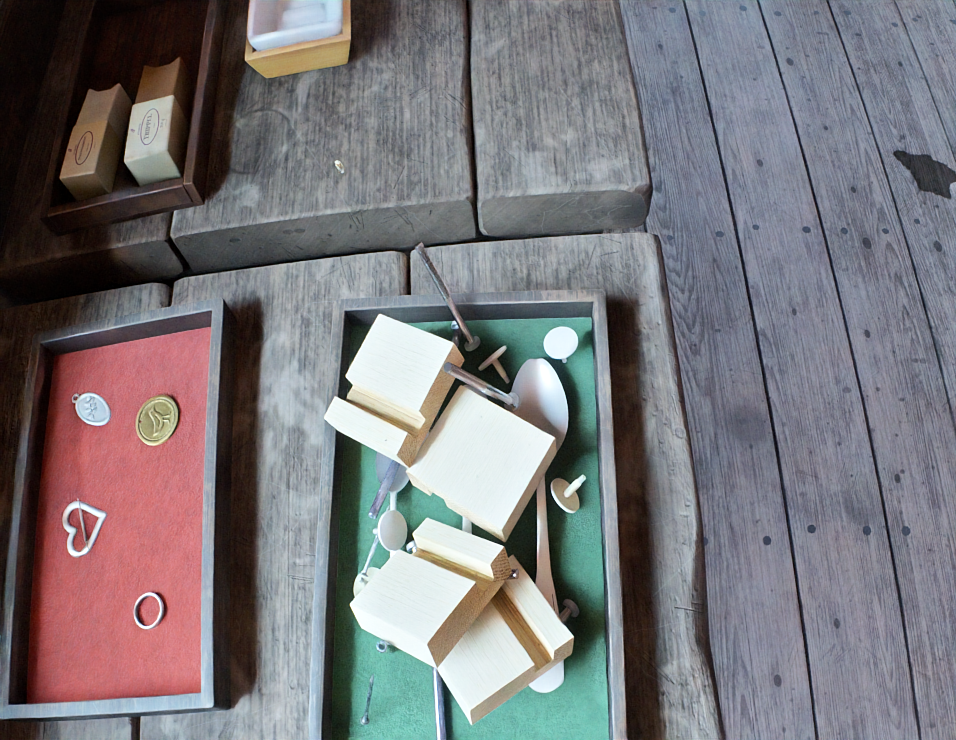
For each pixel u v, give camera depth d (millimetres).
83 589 479
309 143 590
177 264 605
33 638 470
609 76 603
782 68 1698
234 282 554
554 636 430
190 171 552
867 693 1294
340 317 509
